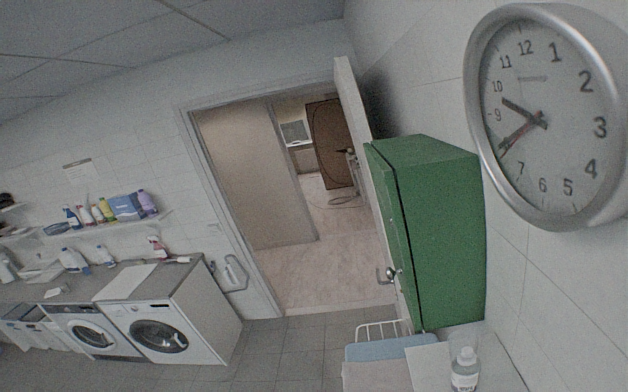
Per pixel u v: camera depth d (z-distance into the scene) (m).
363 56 1.416
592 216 0.187
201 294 2.089
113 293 1.842
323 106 5.652
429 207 0.510
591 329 0.245
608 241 0.218
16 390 1.750
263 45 1.699
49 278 2.261
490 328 0.587
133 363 2.141
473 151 0.493
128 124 1.926
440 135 0.649
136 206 2.015
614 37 0.134
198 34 1.402
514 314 0.452
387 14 0.712
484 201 0.505
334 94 7.344
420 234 0.532
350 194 5.666
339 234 4.060
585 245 0.252
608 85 0.136
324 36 1.666
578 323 0.270
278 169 3.614
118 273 2.165
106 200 2.166
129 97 1.848
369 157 0.699
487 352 0.508
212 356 1.999
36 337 2.313
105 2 0.756
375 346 1.099
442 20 0.407
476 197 0.500
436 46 0.479
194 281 2.062
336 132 5.795
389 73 0.944
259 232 3.970
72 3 0.682
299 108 7.506
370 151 0.677
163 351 1.955
